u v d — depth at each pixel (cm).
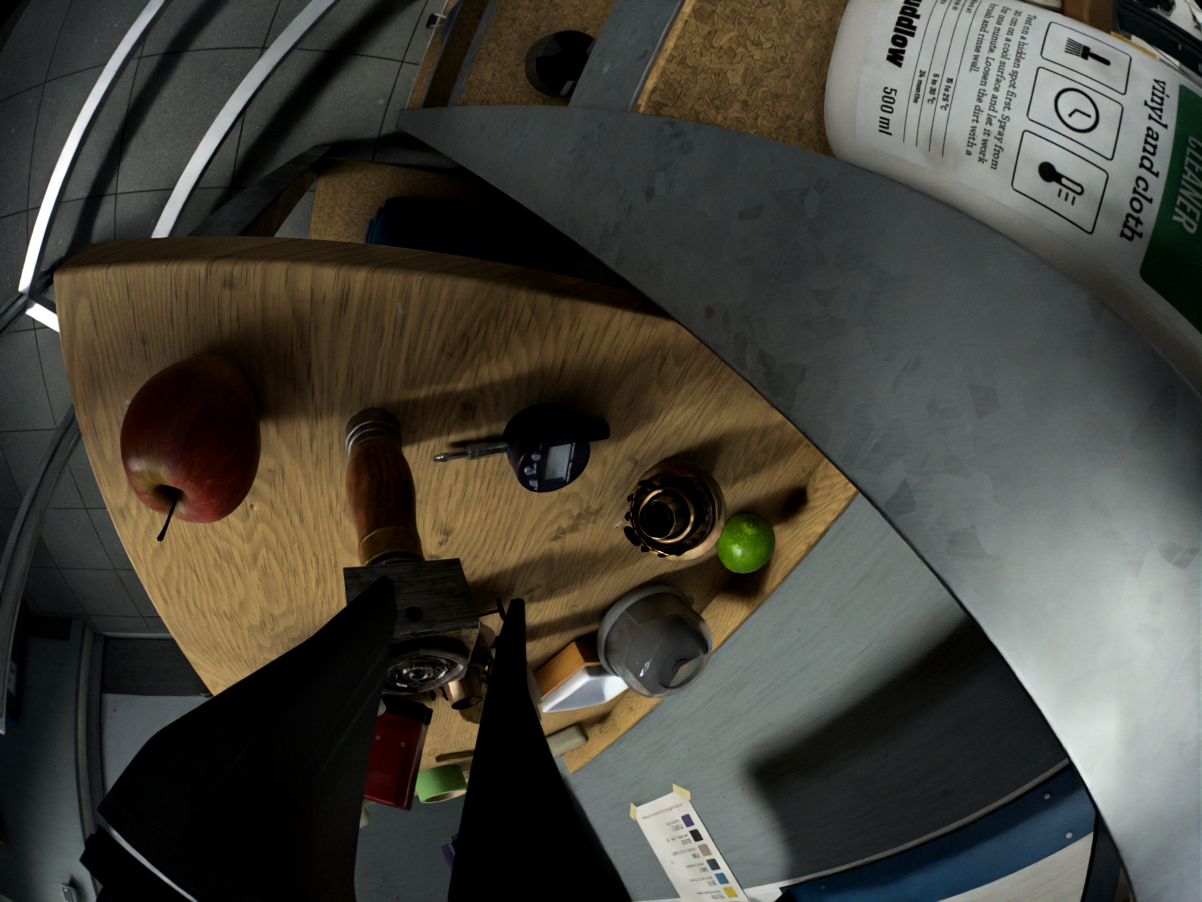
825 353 5.3
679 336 25.1
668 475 30.8
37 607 71.9
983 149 6.4
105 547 85.4
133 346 11.3
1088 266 5.5
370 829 103.3
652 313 23.4
